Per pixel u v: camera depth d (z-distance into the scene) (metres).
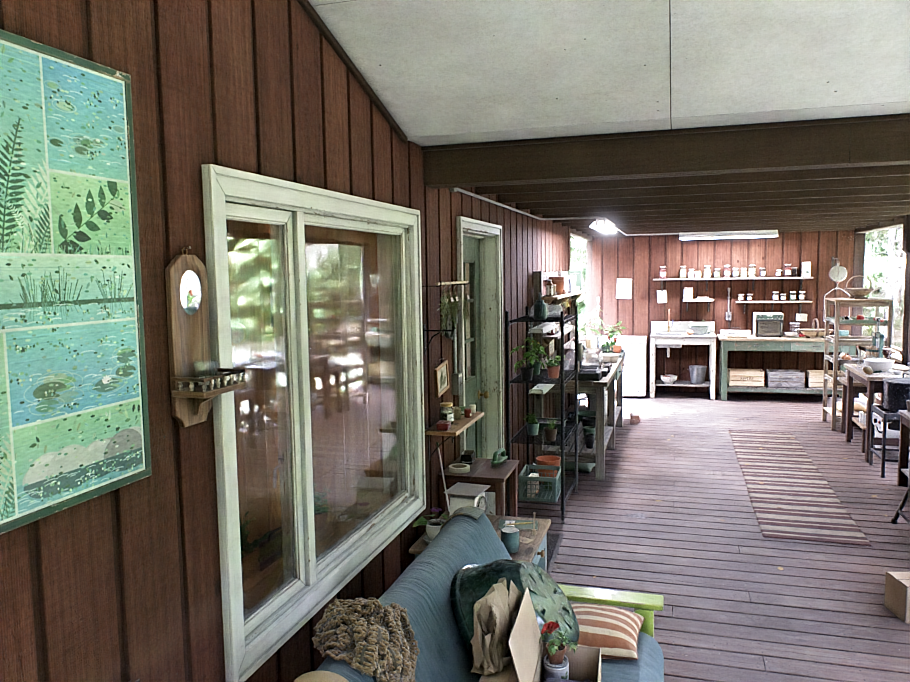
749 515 5.484
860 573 4.421
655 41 2.575
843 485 6.193
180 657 1.914
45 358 1.472
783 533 5.082
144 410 1.745
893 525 5.225
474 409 4.180
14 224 1.399
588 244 11.132
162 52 1.821
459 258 4.265
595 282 11.137
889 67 2.628
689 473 6.629
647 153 3.387
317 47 2.600
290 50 2.433
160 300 1.823
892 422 6.430
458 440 4.351
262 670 2.298
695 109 2.997
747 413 9.299
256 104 2.241
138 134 1.742
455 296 3.930
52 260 1.486
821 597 4.111
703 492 6.064
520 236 6.001
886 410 6.532
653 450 7.492
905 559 4.623
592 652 2.176
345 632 1.885
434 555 2.525
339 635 1.872
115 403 1.658
